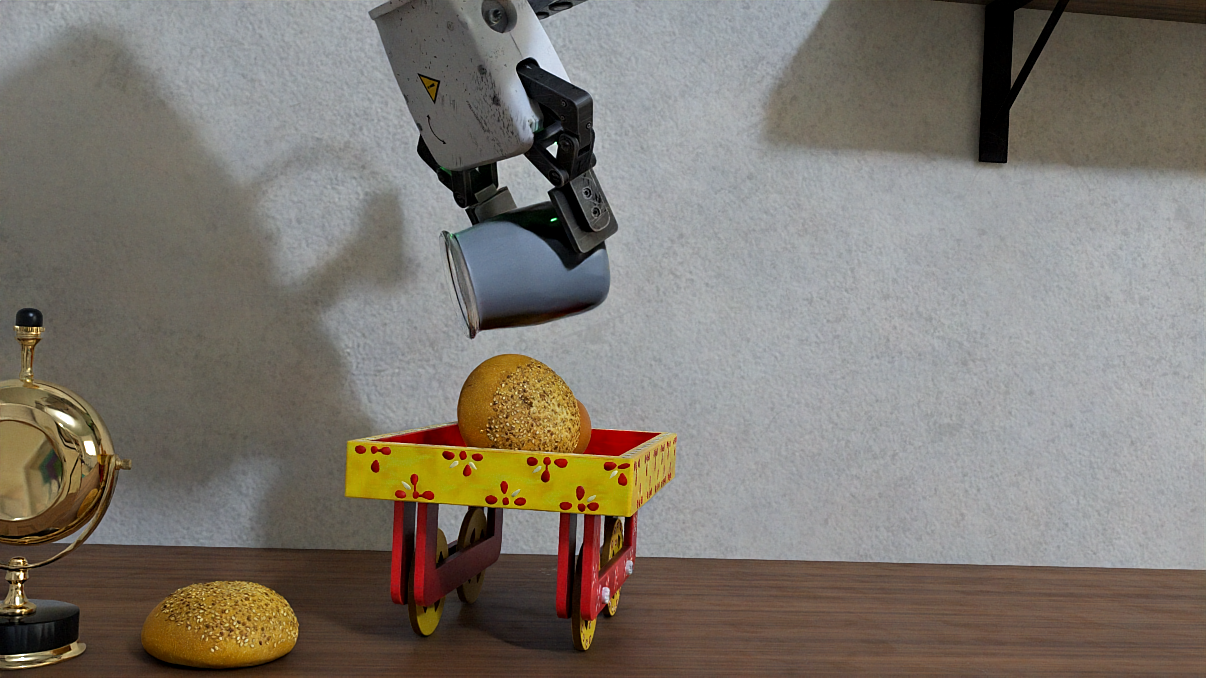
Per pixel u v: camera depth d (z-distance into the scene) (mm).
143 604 721
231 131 928
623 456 613
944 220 1003
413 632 684
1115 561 1024
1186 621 811
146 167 920
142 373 921
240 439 930
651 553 972
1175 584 950
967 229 1005
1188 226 1031
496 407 669
